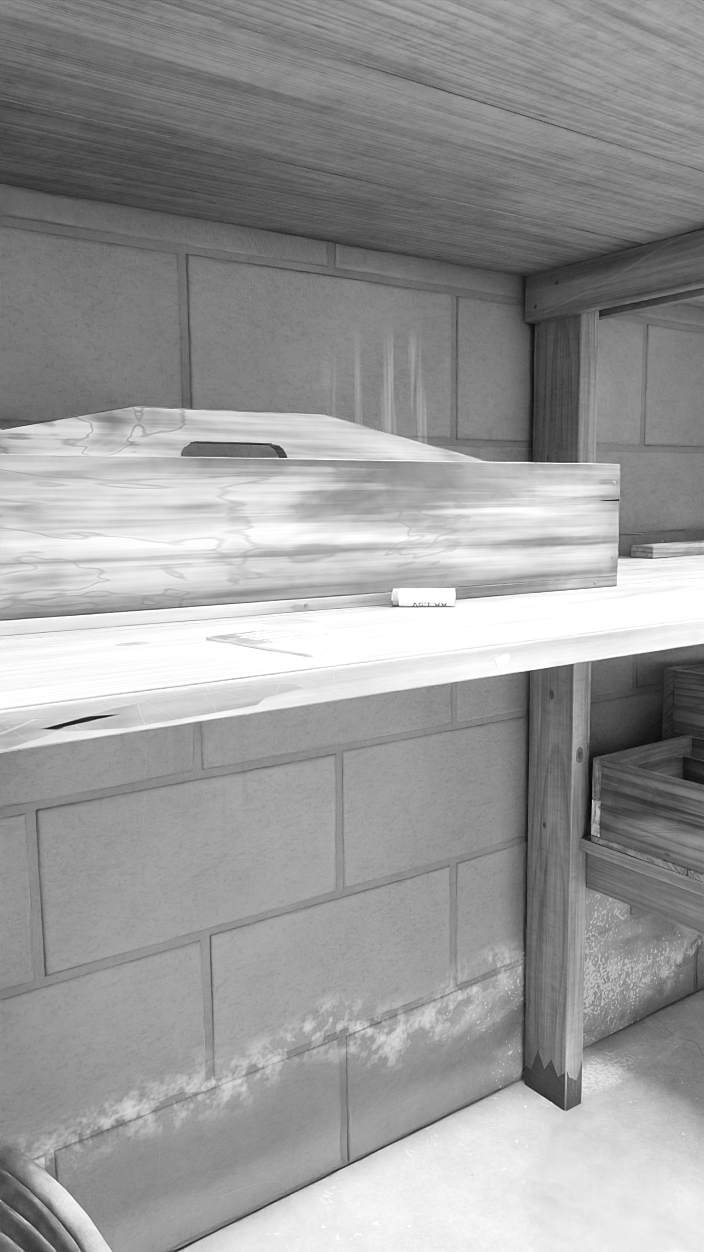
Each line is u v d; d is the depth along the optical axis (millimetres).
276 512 704
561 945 1444
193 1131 1199
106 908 1100
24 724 399
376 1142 1381
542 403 1379
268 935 1234
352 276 1207
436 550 787
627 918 1674
